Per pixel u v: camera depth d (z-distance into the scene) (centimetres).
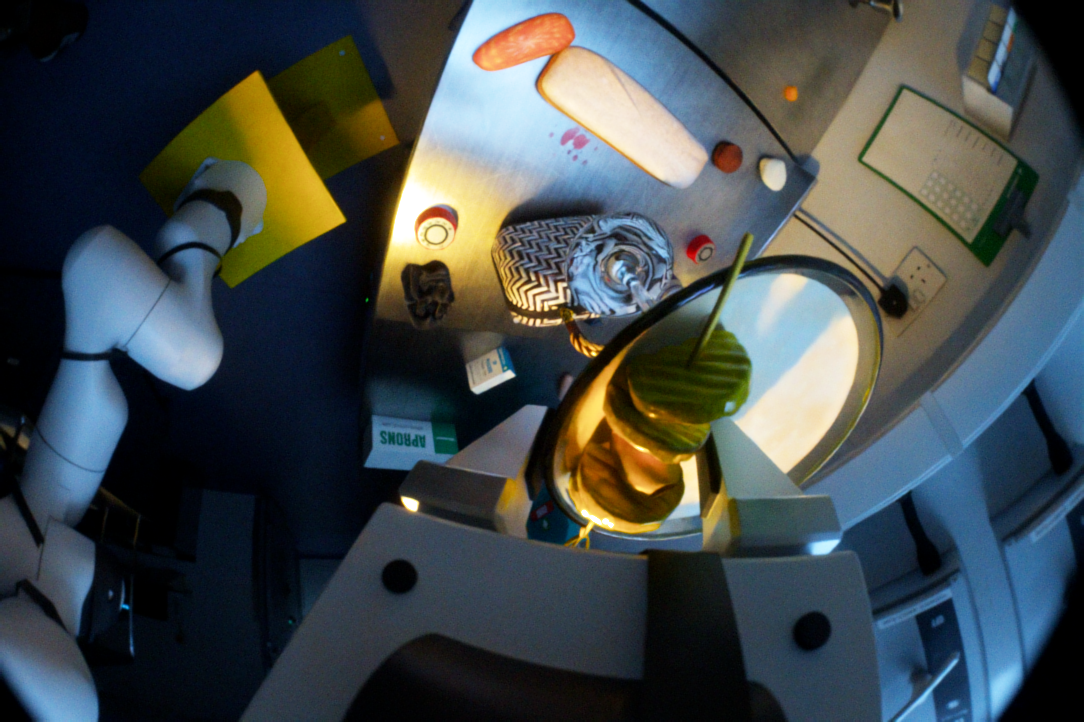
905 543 26.7
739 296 6.7
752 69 34.8
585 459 8.7
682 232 58.0
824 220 48.2
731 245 63.4
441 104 34.0
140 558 165.0
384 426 82.8
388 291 53.3
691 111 39.6
